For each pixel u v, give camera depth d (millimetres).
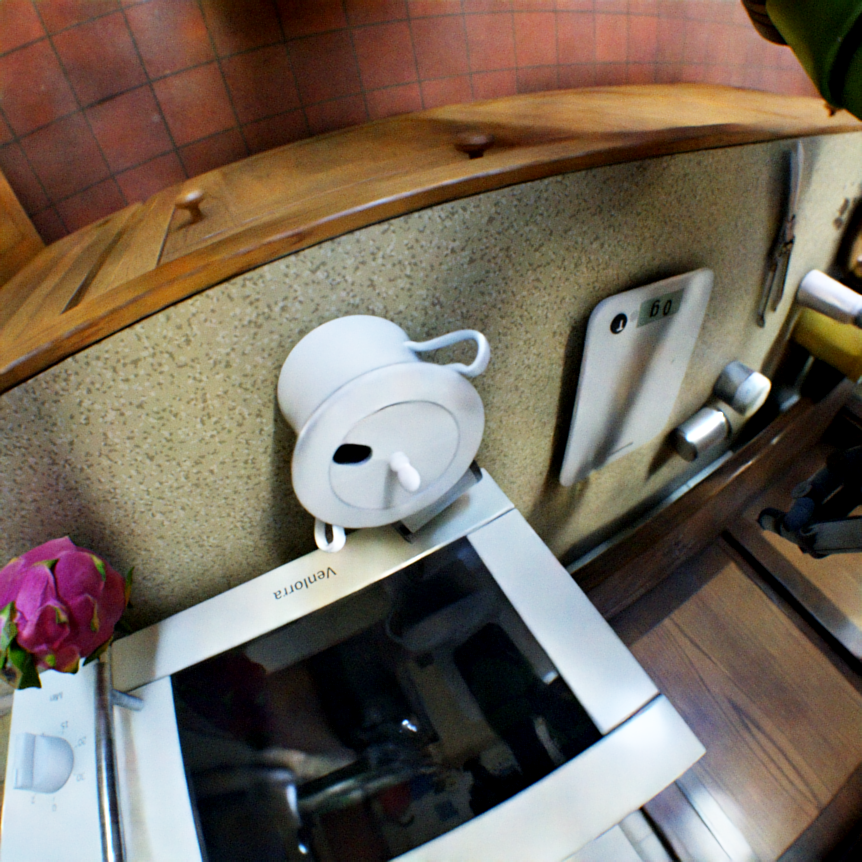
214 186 543
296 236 189
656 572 610
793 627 595
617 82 1081
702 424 504
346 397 168
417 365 176
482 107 724
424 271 232
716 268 362
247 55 700
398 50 817
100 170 702
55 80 559
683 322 356
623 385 369
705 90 872
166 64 641
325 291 214
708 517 563
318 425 170
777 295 462
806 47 169
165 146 740
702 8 997
